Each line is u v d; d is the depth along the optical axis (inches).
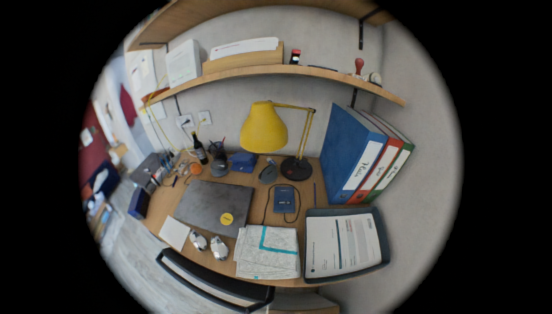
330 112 18.08
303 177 19.50
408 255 3.97
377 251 8.43
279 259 10.15
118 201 34.32
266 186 19.05
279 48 8.99
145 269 15.04
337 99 16.16
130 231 24.57
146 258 19.19
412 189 6.83
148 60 9.78
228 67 10.14
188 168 21.85
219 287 6.70
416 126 6.12
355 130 10.03
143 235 26.71
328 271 8.43
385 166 9.55
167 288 13.71
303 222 14.18
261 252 10.83
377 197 13.74
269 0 4.93
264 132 9.08
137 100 17.00
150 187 16.22
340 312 7.24
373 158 9.27
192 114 21.48
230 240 12.24
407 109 7.06
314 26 8.24
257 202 16.79
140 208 11.19
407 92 6.14
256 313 14.60
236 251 10.87
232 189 17.47
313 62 12.81
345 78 7.53
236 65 9.98
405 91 6.43
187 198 15.63
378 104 13.14
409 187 7.39
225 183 18.55
